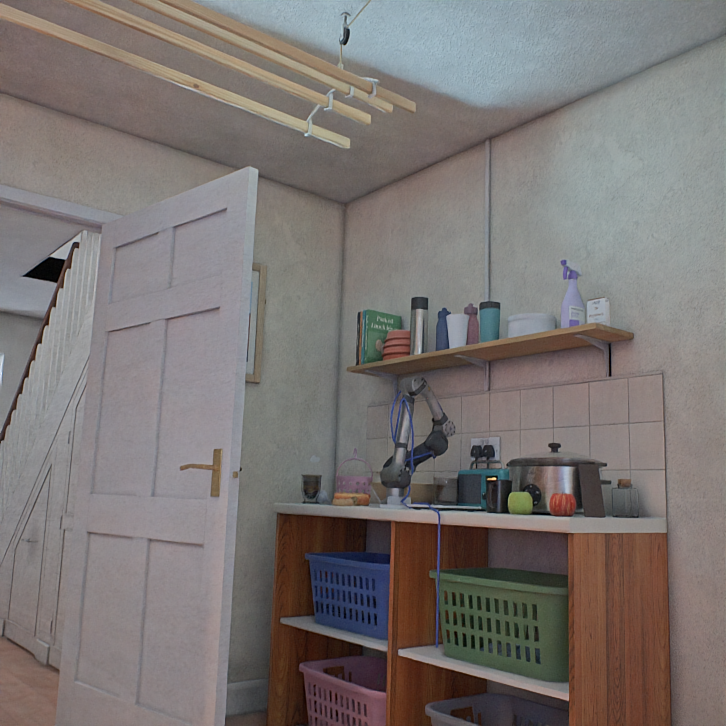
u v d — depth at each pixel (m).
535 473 2.379
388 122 3.112
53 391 4.591
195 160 3.481
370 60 2.673
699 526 2.295
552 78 2.741
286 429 3.622
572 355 2.746
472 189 3.268
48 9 2.441
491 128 3.129
